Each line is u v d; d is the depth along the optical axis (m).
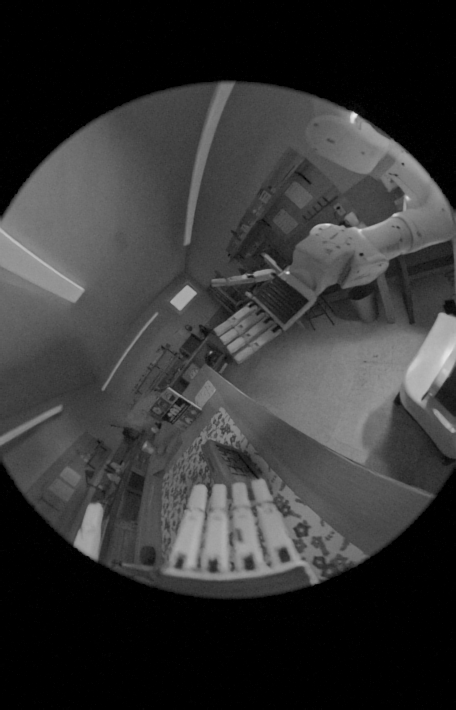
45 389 0.669
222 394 0.507
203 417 0.485
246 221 1.267
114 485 0.603
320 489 0.076
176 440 0.501
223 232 1.631
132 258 1.369
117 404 2.395
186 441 0.433
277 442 0.190
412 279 0.414
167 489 0.248
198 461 0.290
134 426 2.234
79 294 0.841
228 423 0.341
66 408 1.003
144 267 1.781
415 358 0.212
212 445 0.189
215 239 1.842
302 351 1.469
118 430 1.741
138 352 2.897
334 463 0.092
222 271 2.534
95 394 1.966
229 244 1.778
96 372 2.205
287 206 0.841
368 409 0.490
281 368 1.596
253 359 2.391
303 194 0.638
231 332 0.202
